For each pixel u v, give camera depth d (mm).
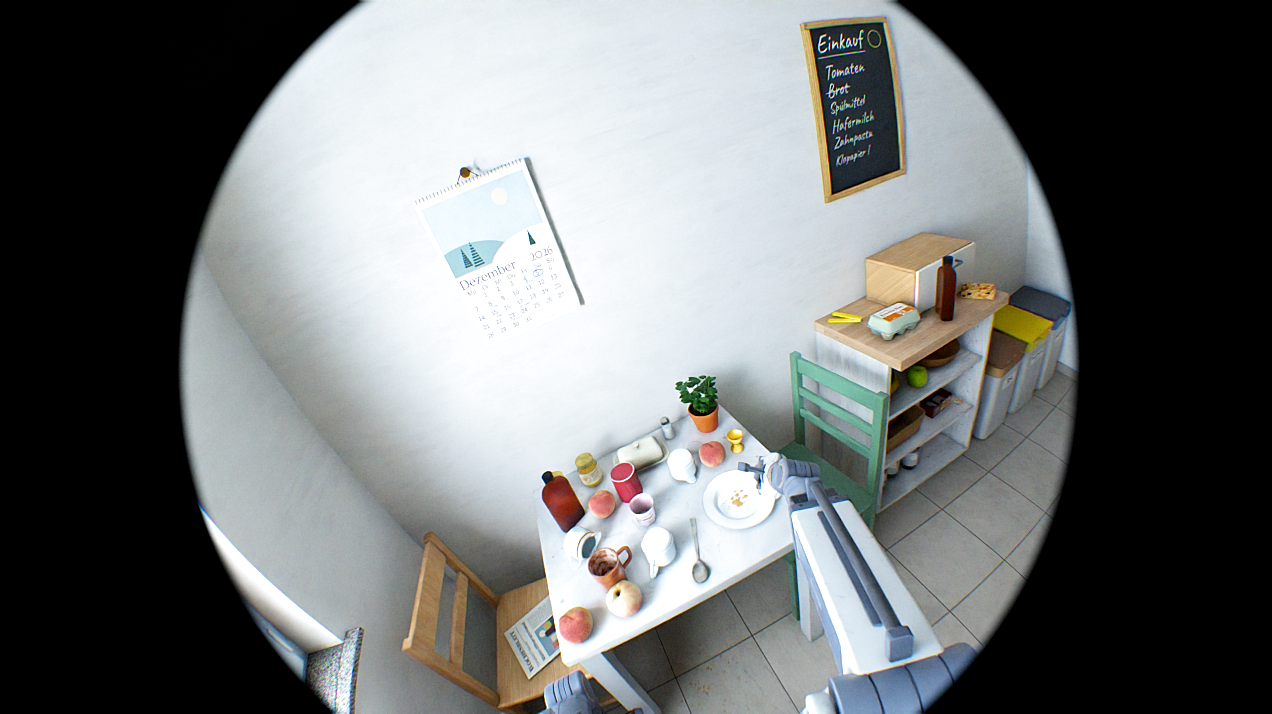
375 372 1063
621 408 1374
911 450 1492
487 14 811
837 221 1347
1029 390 1743
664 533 993
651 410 1419
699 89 1031
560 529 1201
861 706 256
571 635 848
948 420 1529
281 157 787
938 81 1242
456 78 851
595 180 1049
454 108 877
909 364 1164
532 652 1167
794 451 1537
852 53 1102
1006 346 1570
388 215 924
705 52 994
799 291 1416
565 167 1012
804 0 1000
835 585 393
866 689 269
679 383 1303
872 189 1340
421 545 1341
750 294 1354
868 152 1265
